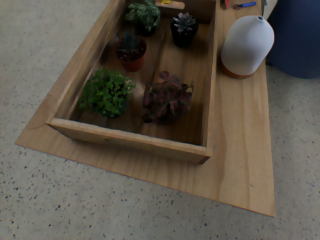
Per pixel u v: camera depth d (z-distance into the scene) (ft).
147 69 1.715
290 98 3.690
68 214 2.552
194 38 1.956
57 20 4.600
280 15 3.607
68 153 1.324
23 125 3.177
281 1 3.616
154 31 1.939
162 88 1.248
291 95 3.728
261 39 1.366
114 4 1.732
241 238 2.494
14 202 2.598
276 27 3.746
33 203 2.601
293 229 2.570
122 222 2.531
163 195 2.718
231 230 2.535
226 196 1.224
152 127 1.424
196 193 1.226
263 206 1.203
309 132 3.329
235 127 1.480
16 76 3.690
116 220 2.539
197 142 1.378
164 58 1.793
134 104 1.521
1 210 2.544
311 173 2.965
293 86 3.847
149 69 1.716
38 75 3.724
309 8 3.003
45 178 2.770
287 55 3.722
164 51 1.841
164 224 2.538
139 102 1.532
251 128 1.482
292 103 3.631
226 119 1.513
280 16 3.607
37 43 4.173
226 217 2.610
